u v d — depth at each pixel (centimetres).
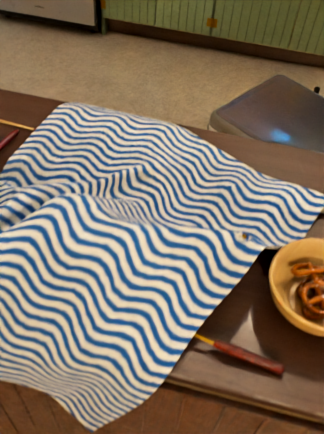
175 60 247.1
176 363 51.2
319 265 57.9
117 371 51.3
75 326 51.3
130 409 55.1
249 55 253.6
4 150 71.5
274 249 58.2
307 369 51.4
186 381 50.6
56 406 66.0
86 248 48.2
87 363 51.8
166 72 239.6
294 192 66.1
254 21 231.7
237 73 242.0
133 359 50.8
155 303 51.6
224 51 255.0
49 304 50.9
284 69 246.4
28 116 77.0
